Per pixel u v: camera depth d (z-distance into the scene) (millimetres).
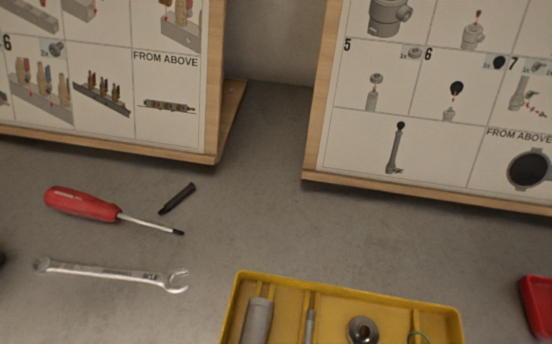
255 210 453
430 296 387
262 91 608
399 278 399
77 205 424
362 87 423
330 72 423
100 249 414
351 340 343
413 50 401
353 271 403
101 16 438
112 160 502
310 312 357
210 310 373
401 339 355
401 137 437
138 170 491
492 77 399
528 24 376
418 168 448
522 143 419
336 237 431
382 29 398
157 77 456
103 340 352
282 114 571
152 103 469
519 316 375
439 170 445
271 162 505
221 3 413
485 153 430
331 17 402
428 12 386
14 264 401
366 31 401
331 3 397
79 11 440
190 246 419
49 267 392
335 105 435
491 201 438
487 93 406
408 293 388
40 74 478
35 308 370
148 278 387
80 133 501
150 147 485
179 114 469
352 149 452
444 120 423
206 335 357
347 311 372
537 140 416
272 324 362
